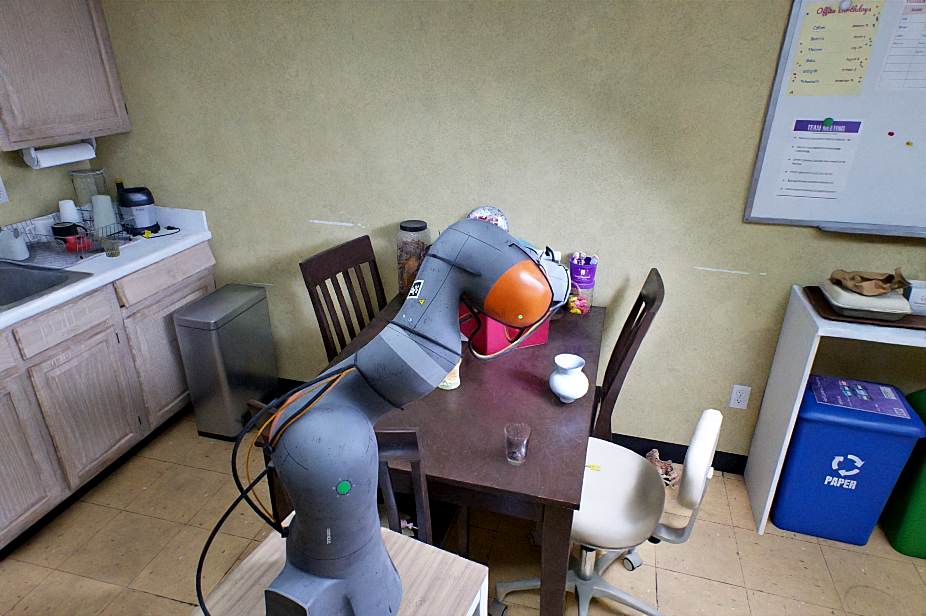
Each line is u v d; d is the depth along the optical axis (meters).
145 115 2.795
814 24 1.953
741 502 2.532
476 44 2.267
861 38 1.936
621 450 1.934
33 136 2.374
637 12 2.082
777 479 2.252
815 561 2.257
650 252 2.404
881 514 2.426
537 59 2.229
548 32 2.183
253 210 2.845
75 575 2.179
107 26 2.664
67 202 2.719
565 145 2.326
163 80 2.696
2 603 2.080
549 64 2.225
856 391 2.221
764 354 2.448
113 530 2.371
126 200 2.777
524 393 1.891
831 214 2.160
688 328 2.490
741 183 2.211
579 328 2.327
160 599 2.083
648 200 2.324
